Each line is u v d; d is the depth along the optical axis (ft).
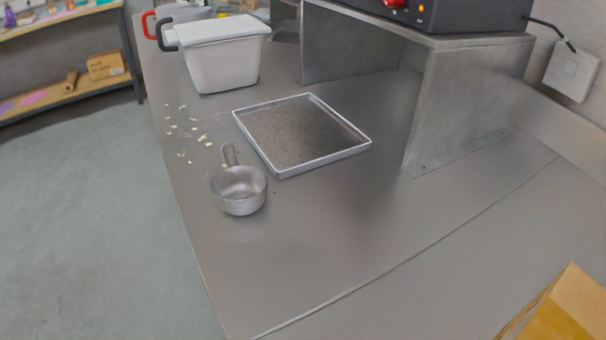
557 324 0.507
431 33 1.149
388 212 1.305
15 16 6.234
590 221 1.236
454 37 1.171
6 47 6.522
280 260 1.115
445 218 1.277
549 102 1.650
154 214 5.143
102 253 4.439
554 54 1.471
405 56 2.676
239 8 4.575
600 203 1.333
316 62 2.163
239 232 1.210
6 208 5.010
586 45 1.351
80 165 6.141
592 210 1.294
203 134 1.741
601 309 0.517
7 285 3.734
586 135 1.480
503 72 1.472
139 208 5.236
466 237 1.194
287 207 1.321
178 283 4.151
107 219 4.995
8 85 7.108
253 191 1.363
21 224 4.734
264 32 1.963
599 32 1.251
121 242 4.637
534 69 1.719
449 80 1.266
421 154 1.495
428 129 1.399
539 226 1.227
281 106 1.973
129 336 3.471
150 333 3.540
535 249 1.129
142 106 8.198
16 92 7.365
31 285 3.819
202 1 4.588
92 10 6.071
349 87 2.251
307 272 1.078
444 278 1.050
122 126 7.383
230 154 1.446
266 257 1.124
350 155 1.592
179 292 4.042
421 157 1.512
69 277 4.033
